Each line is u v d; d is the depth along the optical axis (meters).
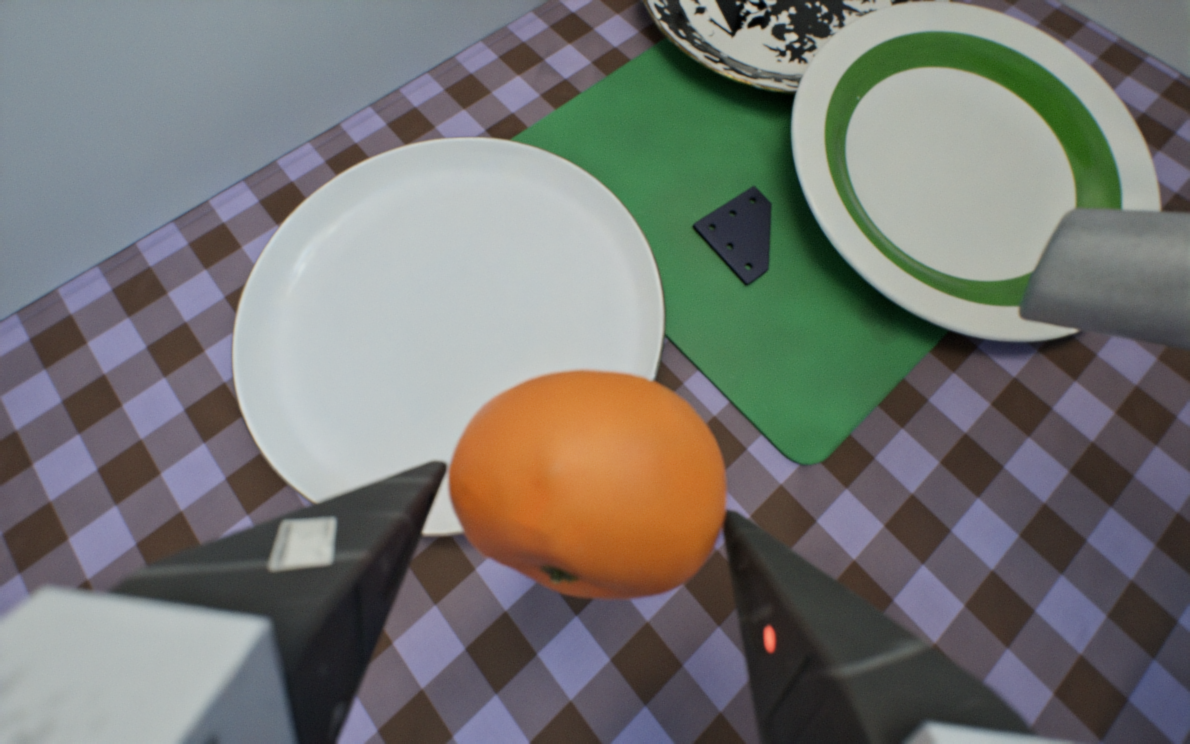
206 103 0.279
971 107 0.325
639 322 0.280
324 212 0.297
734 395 0.276
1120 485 0.264
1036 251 0.301
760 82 0.325
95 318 0.293
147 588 0.054
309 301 0.289
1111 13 0.375
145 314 0.294
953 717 0.059
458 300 0.290
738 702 0.229
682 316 0.292
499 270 0.296
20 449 0.266
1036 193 0.313
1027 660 0.236
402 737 0.223
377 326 0.284
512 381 0.273
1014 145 0.321
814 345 0.286
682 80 0.356
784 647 0.076
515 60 0.367
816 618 0.074
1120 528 0.257
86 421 0.272
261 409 0.254
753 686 0.083
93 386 0.279
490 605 0.242
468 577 0.246
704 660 0.235
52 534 0.252
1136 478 0.266
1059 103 0.318
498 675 0.232
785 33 0.363
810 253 0.307
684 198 0.321
